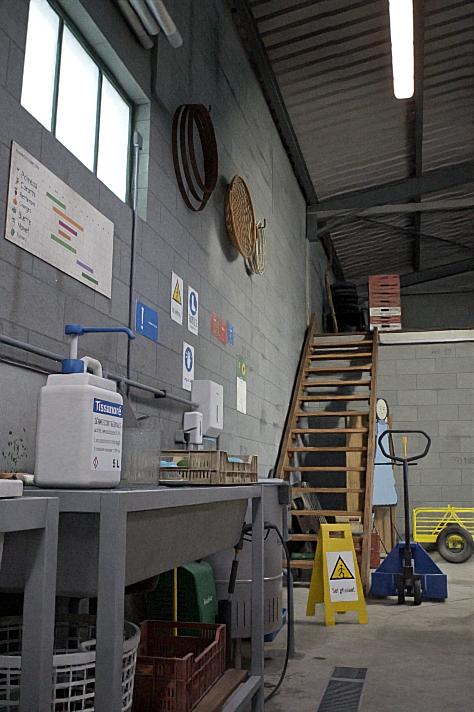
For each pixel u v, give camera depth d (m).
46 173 2.537
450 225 11.560
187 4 4.376
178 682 1.908
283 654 3.373
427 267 13.333
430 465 8.372
